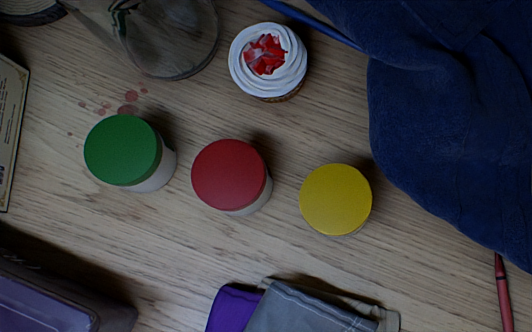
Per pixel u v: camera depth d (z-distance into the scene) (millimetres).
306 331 377
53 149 432
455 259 423
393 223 427
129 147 384
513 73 432
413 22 423
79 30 450
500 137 408
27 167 429
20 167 429
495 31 452
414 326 413
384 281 419
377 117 412
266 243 422
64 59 445
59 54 446
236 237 422
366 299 416
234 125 438
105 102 440
